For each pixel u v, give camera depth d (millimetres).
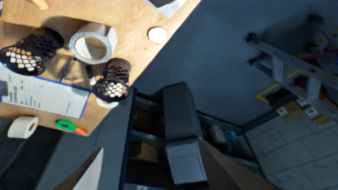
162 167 1741
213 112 2231
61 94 497
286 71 1766
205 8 1332
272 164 1915
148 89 1937
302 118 1878
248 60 1670
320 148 1642
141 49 402
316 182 1558
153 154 1546
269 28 1446
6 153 1220
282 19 1394
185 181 1211
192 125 1396
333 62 1284
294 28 1447
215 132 2152
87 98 511
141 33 374
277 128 2044
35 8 337
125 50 403
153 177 1620
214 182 78
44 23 358
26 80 459
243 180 60
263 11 1349
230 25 1426
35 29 367
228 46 1562
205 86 1908
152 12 343
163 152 1710
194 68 1734
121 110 1560
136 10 340
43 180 941
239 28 1445
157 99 2053
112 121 1429
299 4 1314
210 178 82
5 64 309
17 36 378
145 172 1618
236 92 1976
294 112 1747
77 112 555
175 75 1797
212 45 1555
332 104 1512
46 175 963
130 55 413
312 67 1027
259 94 2000
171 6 320
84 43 378
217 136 2112
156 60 1665
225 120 2354
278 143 1961
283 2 1304
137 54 411
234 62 1685
